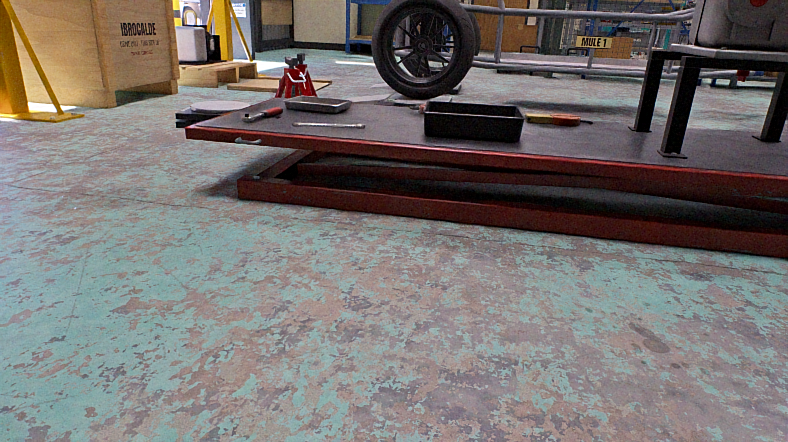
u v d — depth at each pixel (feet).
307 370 2.675
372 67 18.658
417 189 5.579
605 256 4.155
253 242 4.127
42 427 2.243
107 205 4.754
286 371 2.661
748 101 13.935
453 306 3.333
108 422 2.286
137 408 2.373
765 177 4.086
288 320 3.102
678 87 4.433
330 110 5.838
